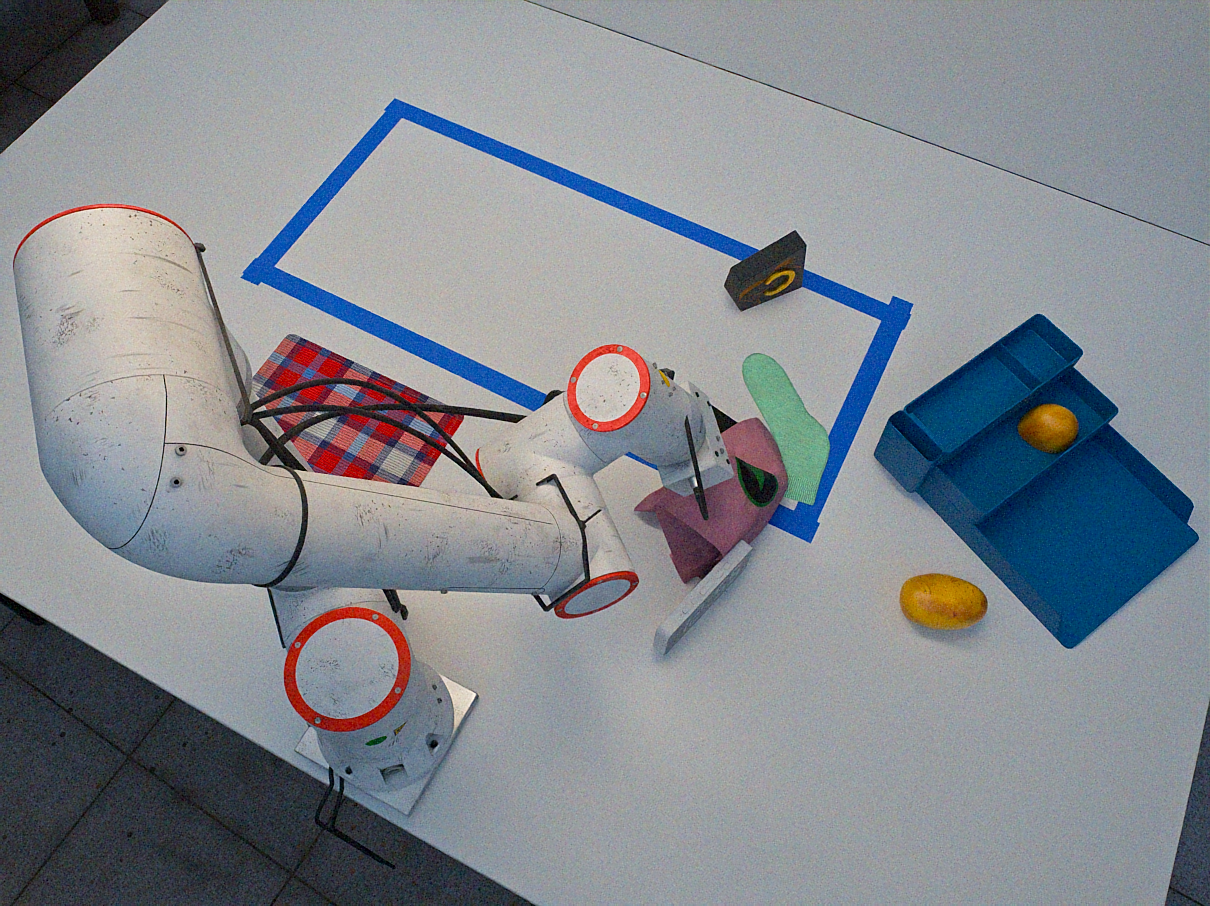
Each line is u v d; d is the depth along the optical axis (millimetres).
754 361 1339
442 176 1500
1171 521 1218
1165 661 1144
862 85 1517
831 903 1018
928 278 1413
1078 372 1234
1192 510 1195
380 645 918
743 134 1548
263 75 1606
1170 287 1410
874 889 1025
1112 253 1439
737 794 1071
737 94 1591
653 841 1047
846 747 1095
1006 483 1201
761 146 1536
